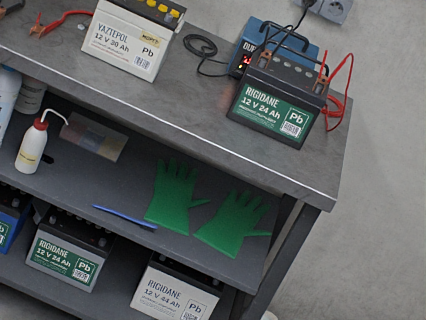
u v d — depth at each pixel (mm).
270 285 2556
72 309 2711
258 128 2446
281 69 2421
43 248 2738
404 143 2853
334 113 2678
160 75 2492
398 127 2834
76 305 2725
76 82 2325
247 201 2878
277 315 3213
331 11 2686
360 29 2721
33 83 2744
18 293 2884
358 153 2894
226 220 2755
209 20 2789
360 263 3065
